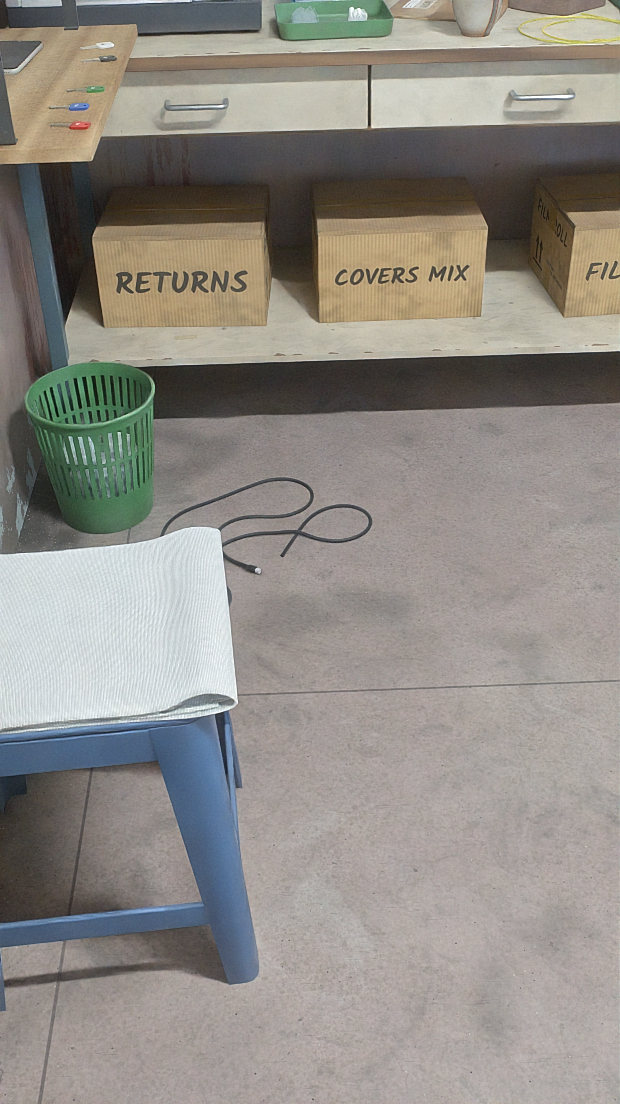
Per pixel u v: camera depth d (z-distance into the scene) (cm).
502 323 235.7
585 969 142.6
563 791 165.4
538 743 172.9
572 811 162.4
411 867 155.4
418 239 227.1
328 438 242.7
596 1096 129.8
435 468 232.9
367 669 186.4
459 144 259.7
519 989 140.6
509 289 248.5
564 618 195.4
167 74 192.7
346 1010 138.9
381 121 198.7
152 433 212.7
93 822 162.5
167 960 144.8
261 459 236.8
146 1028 137.5
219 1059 134.2
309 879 154.2
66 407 219.6
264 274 231.1
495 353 227.9
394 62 190.0
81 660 122.6
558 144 260.4
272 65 189.7
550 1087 130.7
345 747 173.0
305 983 141.9
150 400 205.9
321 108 197.0
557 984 141.1
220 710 116.6
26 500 224.0
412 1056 134.1
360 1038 136.0
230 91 194.7
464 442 240.5
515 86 195.8
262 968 143.6
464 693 181.6
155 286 231.6
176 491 228.1
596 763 169.5
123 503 213.5
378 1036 136.1
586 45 189.4
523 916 148.9
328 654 189.4
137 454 209.0
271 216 268.7
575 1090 130.4
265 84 194.2
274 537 215.3
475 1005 139.1
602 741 172.9
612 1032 135.9
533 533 214.8
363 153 260.3
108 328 237.3
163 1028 137.5
